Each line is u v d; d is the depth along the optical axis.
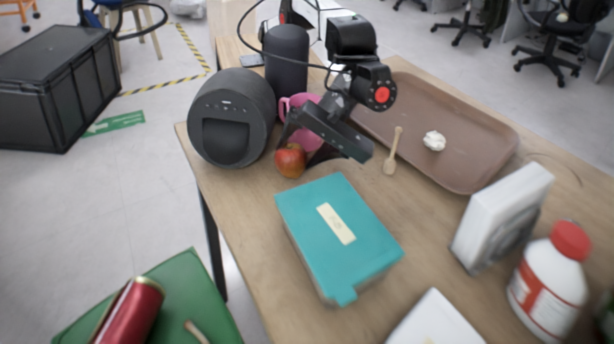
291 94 0.713
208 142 0.591
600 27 2.807
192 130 0.596
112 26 2.074
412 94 0.872
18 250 1.052
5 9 3.025
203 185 0.564
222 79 0.611
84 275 0.993
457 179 0.598
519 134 0.726
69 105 1.490
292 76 0.698
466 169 0.622
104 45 1.778
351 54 0.571
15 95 1.331
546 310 0.354
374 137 0.716
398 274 0.432
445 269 0.438
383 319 0.379
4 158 1.395
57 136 1.410
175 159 1.516
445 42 2.954
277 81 0.702
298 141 0.653
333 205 0.473
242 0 2.274
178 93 2.021
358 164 0.639
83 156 1.456
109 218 1.183
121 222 1.173
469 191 0.549
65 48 1.587
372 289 0.412
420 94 0.873
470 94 2.182
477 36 2.920
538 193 0.441
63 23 2.821
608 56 2.258
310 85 0.899
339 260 0.391
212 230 0.805
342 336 0.361
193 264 0.675
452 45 2.876
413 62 2.582
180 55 2.467
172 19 3.083
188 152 0.636
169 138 1.646
